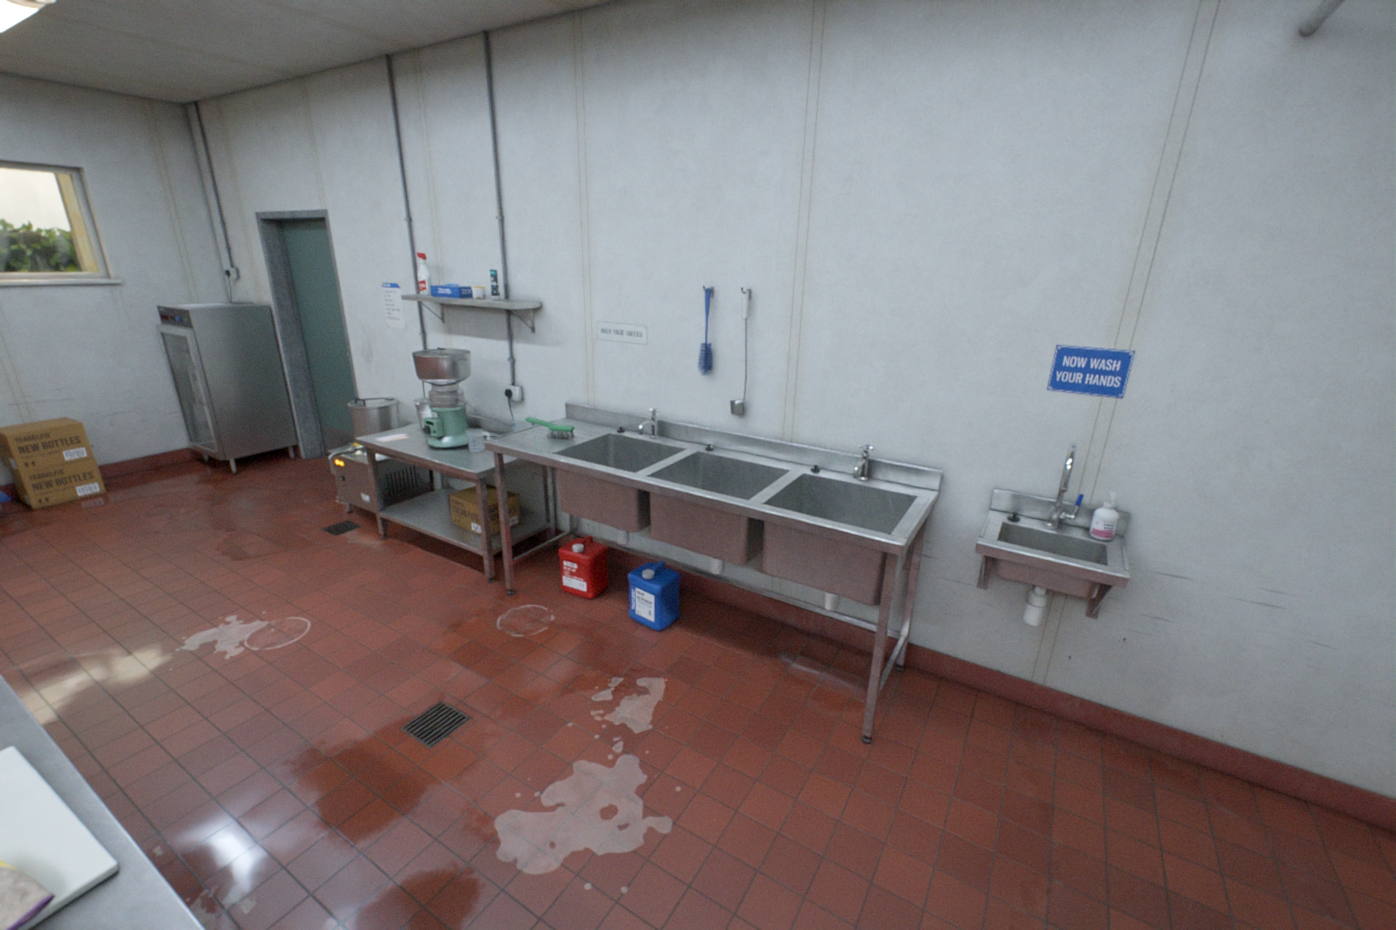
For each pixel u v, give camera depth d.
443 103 3.441
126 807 2.051
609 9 2.757
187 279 5.132
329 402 5.291
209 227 5.193
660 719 2.491
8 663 2.741
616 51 2.796
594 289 3.238
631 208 2.982
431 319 4.017
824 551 2.279
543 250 3.349
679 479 2.887
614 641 2.988
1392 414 1.802
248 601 3.260
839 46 2.307
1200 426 2.048
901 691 2.683
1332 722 2.079
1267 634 2.107
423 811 2.060
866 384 2.607
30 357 4.438
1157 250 1.982
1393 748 2.012
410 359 4.256
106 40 3.403
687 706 2.566
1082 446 2.246
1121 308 2.073
